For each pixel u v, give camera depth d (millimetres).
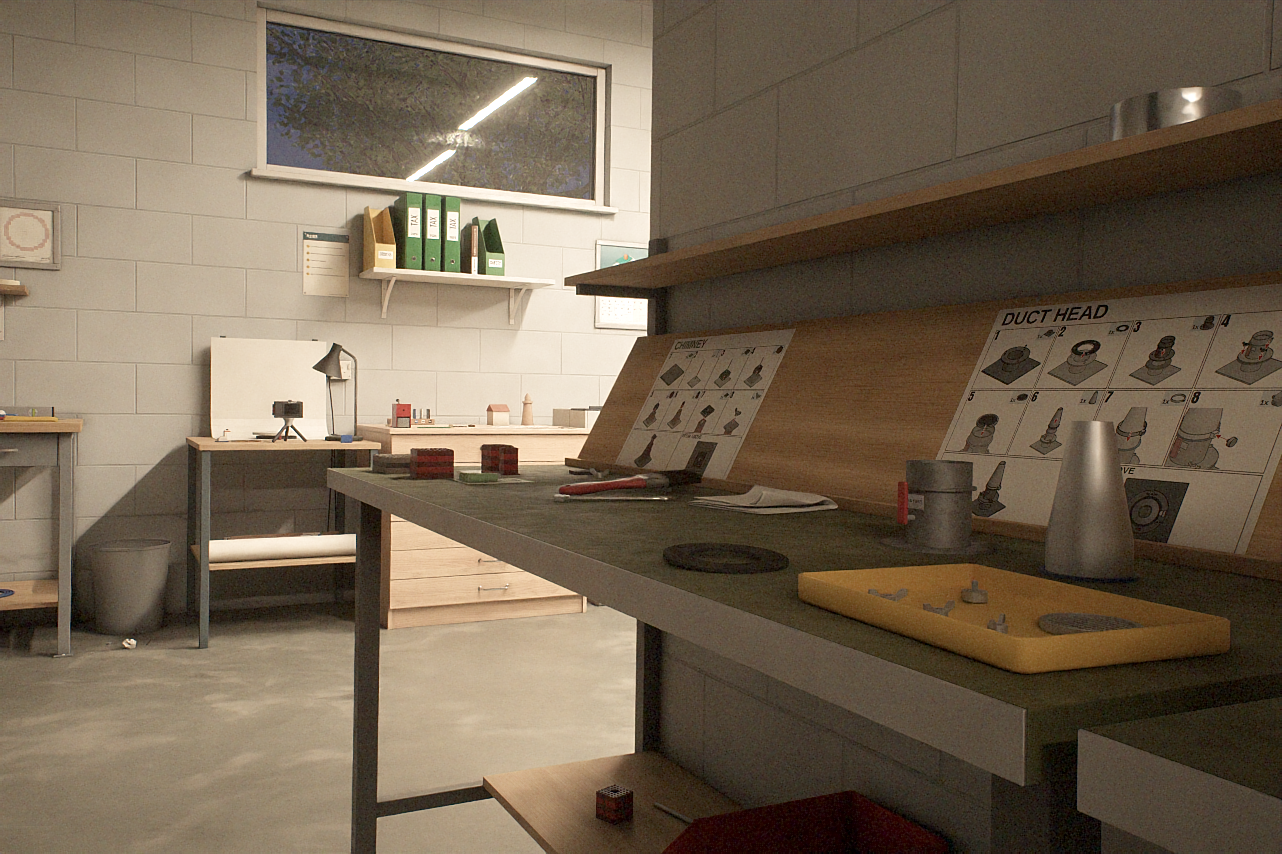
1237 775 420
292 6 4986
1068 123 1350
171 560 4813
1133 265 1264
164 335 4776
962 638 600
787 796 1892
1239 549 952
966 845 1504
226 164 4873
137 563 4393
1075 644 575
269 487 4991
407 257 4971
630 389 2216
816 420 1594
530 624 4683
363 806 2035
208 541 4178
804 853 1642
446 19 5312
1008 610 725
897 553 1009
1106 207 1298
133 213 4710
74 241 4612
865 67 1707
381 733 3158
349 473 1923
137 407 4735
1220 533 974
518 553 1107
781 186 1915
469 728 3213
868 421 1487
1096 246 1311
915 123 1601
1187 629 608
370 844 2043
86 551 4662
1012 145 1431
